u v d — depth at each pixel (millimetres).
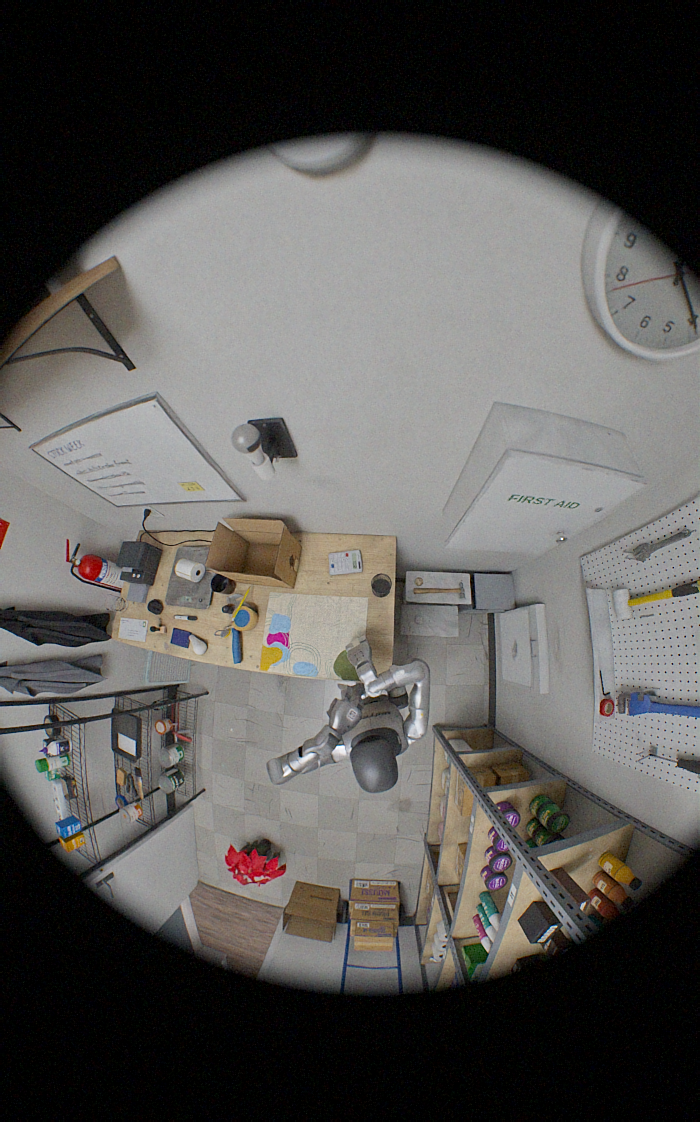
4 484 477
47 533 740
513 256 185
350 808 1433
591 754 680
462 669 1744
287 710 1670
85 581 920
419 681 693
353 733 680
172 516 998
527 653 1198
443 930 677
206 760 1523
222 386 414
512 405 425
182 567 956
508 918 312
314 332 325
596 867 336
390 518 957
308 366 387
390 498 819
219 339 317
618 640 669
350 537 1110
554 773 813
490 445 458
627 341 213
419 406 466
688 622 416
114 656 1156
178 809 1107
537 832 624
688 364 211
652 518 570
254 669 937
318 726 1634
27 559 635
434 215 155
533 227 140
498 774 1010
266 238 179
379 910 911
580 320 240
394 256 212
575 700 850
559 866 363
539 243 157
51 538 765
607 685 648
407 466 656
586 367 311
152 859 789
